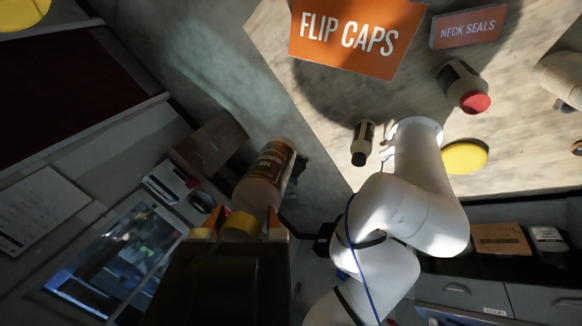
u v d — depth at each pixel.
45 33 1.580
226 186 2.335
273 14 0.438
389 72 0.331
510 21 0.289
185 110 2.349
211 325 0.083
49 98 1.516
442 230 0.255
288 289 0.102
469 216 1.454
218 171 2.479
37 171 1.358
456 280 1.122
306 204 2.555
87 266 3.571
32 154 1.368
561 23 0.265
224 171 2.543
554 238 1.147
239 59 1.559
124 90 1.937
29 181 1.316
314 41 0.350
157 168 1.559
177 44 1.730
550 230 1.187
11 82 1.371
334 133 0.581
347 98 0.494
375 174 0.307
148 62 2.064
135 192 1.786
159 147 2.042
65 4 1.728
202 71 1.815
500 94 0.353
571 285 1.155
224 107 2.012
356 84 0.461
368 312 0.312
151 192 1.881
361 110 0.498
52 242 1.331
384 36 0.301
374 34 0.305
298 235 3.239
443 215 0.260
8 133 1.305
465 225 0.259
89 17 1.852
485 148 0.426
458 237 0.254
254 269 0.096
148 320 0.086
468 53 0.338
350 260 0.295
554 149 0.367
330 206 2.350
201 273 0.091
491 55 0.325
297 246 3.057
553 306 0.812
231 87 1.791
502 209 1.296
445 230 0.255
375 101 0.468
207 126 1.783
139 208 9.859
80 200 1.490
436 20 0.298
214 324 0.083
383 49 0.313
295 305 2.294
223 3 1.317
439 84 0.356
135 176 1.818
